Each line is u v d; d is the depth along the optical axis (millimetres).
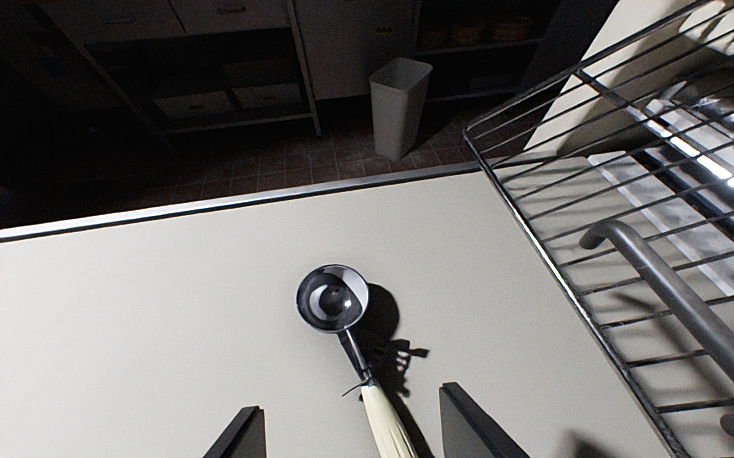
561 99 333
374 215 300
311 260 268
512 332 223
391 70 1484
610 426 186
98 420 193
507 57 2101
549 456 177
